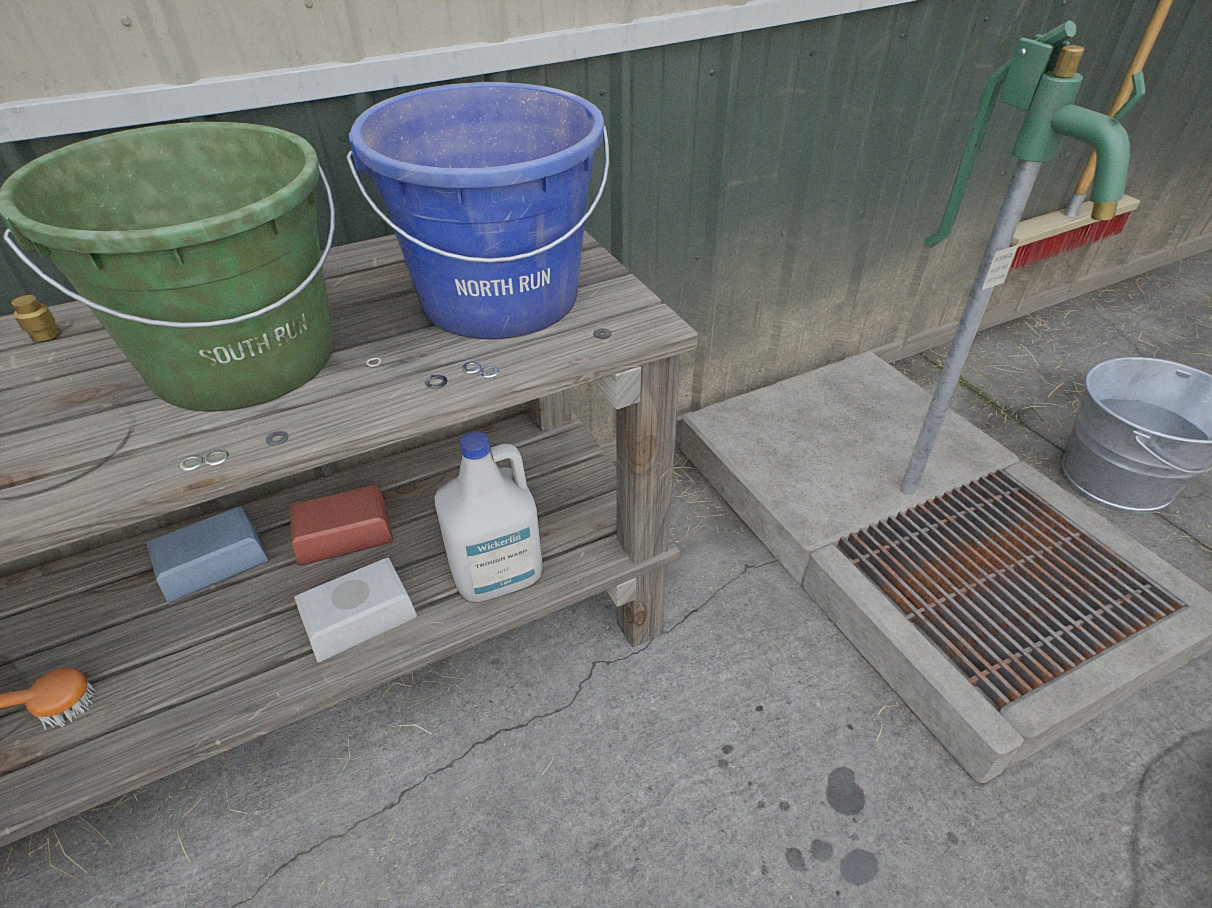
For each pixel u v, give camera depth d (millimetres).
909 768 1336
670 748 1366
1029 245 2073
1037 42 1108
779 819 1274
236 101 1092
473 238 924
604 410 1831
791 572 1638
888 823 1269
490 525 1183
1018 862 1225
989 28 1666
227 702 1160
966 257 2118
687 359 1856
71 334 1077
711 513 1790
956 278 2151
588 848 1244
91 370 1018
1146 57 1851
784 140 1591
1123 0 1798
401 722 1411
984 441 1784
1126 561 1518
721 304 1796
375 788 1322
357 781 1332
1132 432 1627
